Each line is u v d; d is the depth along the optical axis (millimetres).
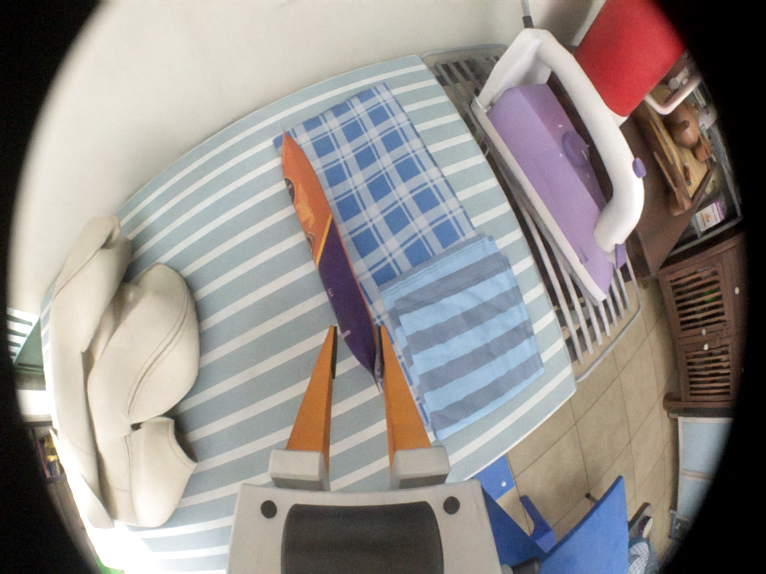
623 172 176
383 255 259
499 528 465
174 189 265
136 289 226
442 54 351
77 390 148
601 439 1009
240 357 238
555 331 255
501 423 238
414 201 269
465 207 273
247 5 179
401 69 305
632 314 1132
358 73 301
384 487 224
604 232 222
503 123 275
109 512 172
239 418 228
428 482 99
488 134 306
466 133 291
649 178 311
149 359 173
